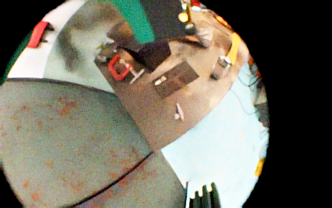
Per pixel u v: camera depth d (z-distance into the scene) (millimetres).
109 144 423
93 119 454
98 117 497
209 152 617
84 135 346
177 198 416
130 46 131
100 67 357
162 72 180
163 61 171
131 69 215
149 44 110
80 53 328
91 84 621
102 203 182
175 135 172
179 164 848
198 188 610
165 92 175
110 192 228
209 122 637
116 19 198
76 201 129
